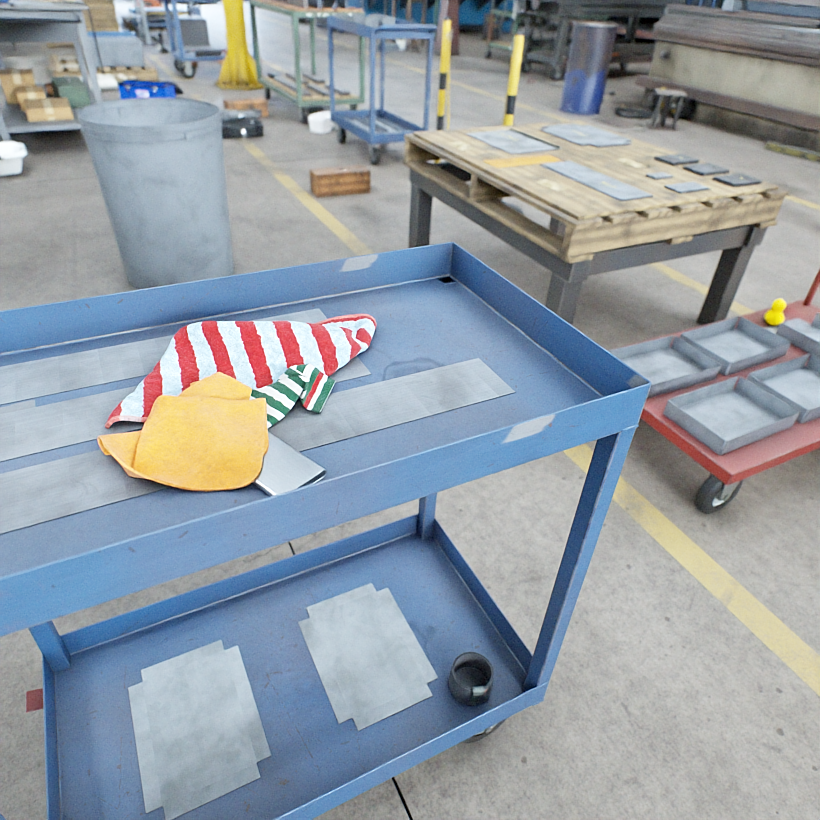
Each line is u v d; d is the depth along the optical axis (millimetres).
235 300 903
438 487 626
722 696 1304
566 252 1977
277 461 640
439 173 2675
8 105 4607
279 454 649
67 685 1101
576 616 1448
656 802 1133
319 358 773
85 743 1023
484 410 745
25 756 1150
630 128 5823
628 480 1838
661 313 2735
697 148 5287
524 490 1785
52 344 819
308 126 5331
